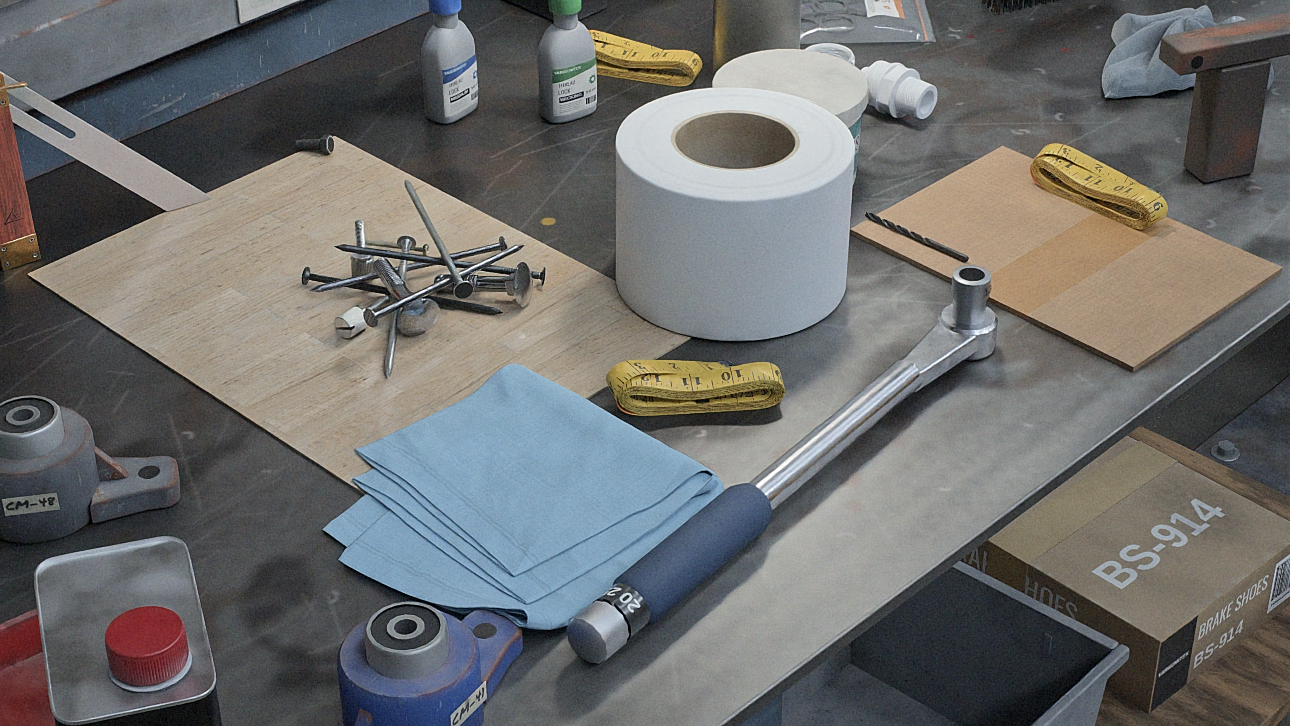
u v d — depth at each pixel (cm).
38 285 152.2
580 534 128.4
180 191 159.5
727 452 136.1
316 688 119.2
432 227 151.4
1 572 127.3
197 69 171.3
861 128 169.6
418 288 151.2
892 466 134.9
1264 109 171.7
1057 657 201.2
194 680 91.7
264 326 147.5
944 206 159.2
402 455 134.8
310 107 173.0
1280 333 308.8
